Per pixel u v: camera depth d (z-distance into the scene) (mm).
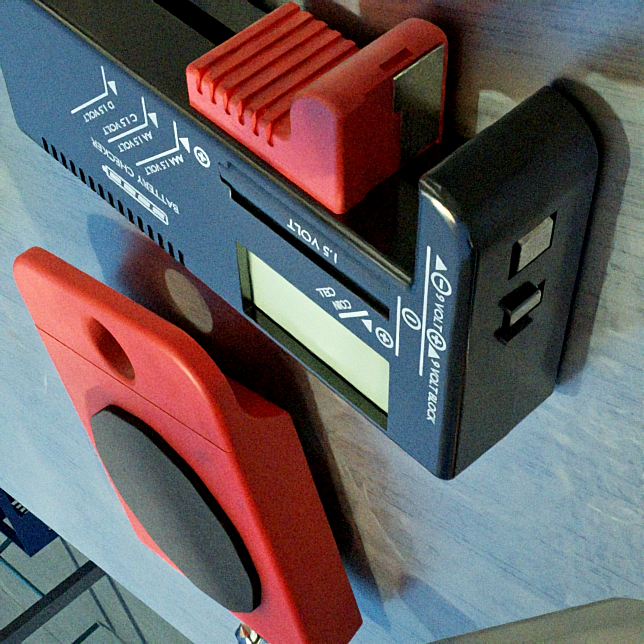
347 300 194
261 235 203
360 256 184
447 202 162
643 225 177
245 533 307
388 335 191
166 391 291
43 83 232
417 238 171
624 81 164
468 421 195
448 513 273
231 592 335
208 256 222
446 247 166
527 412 211
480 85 185
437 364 185
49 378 443
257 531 300
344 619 330
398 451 274
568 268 188
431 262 171
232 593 335
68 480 507
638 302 187
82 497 506
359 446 287
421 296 178
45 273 309
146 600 527
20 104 246
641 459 209
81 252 347
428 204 164
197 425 289
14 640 3347
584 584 247
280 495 299
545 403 221
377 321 191
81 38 211
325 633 327
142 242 312
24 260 316
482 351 183
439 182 163
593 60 166
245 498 294
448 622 307
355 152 179
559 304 193
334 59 195
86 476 483
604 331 197
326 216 187
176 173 213
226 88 191
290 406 303
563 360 209
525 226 169
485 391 193
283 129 186
